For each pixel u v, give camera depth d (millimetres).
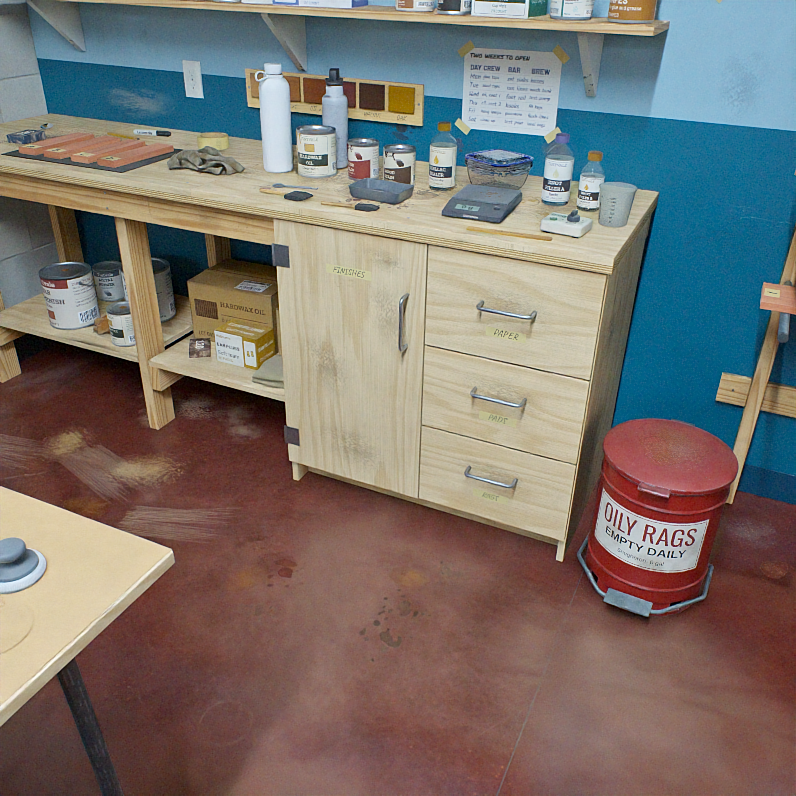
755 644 1888
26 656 805
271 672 1785
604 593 1937
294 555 2130
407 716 1690
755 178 2018
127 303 2628
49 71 2838
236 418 2739
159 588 2010
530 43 2101
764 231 2066
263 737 1638
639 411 2455
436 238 1817
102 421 2704
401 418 2115
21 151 2346
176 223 2166
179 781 1548
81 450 2548
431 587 2034
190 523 2238
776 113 1933
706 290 2199
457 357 1951
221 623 1911
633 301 2251
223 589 2012
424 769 1582
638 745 1640
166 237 2960
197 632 1884
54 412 2749
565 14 1868
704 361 2294
